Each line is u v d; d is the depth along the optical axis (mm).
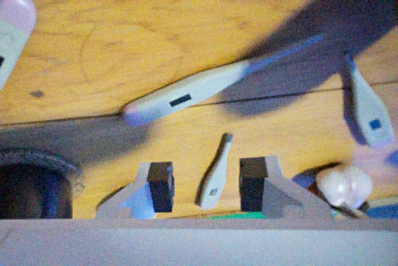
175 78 223
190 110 251
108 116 250
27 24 173
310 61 220
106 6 178
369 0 188
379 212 421
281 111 260
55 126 256
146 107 230
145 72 217
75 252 103
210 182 328
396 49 218
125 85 225
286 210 112
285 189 120
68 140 271
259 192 133
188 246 97
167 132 271
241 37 200
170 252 96
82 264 99
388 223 92
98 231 108
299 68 224
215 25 192
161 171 143
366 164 338
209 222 103
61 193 289
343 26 200
